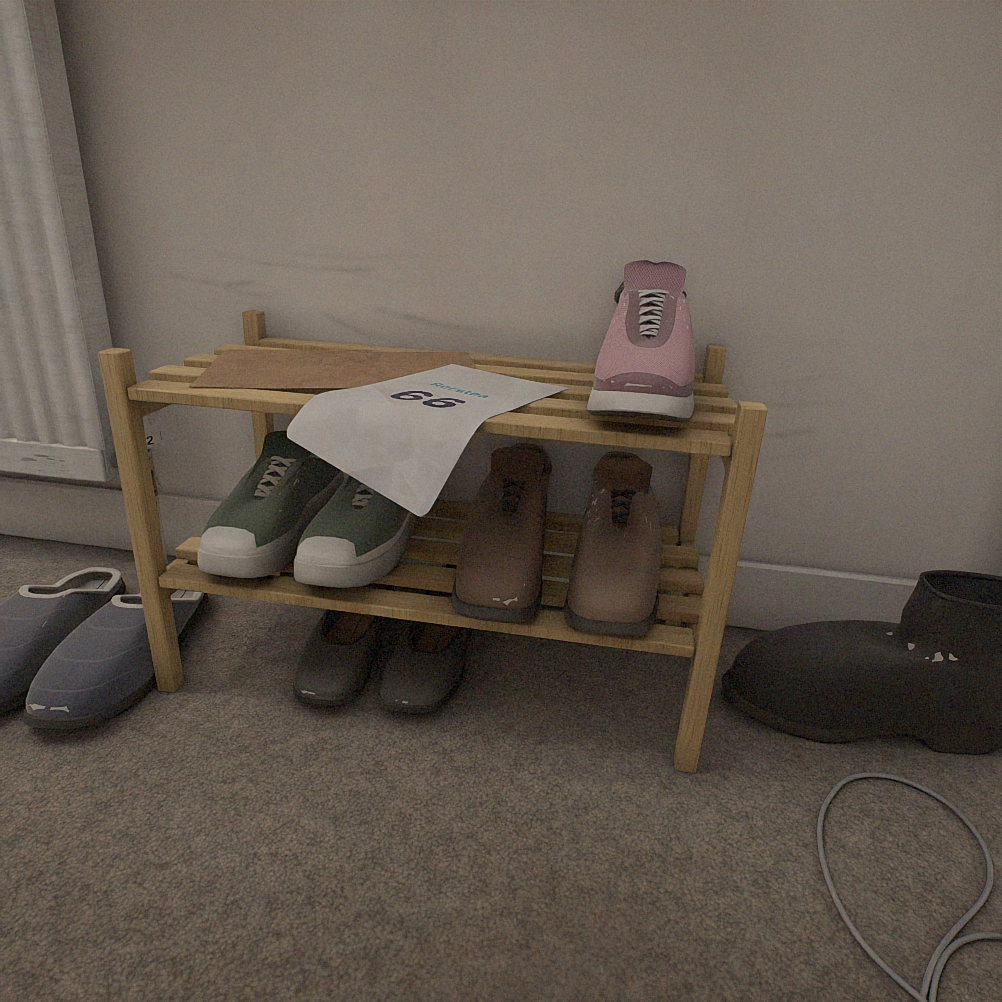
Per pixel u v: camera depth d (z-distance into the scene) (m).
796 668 0.711
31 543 1.045
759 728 0.744
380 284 0.839
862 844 0.613
